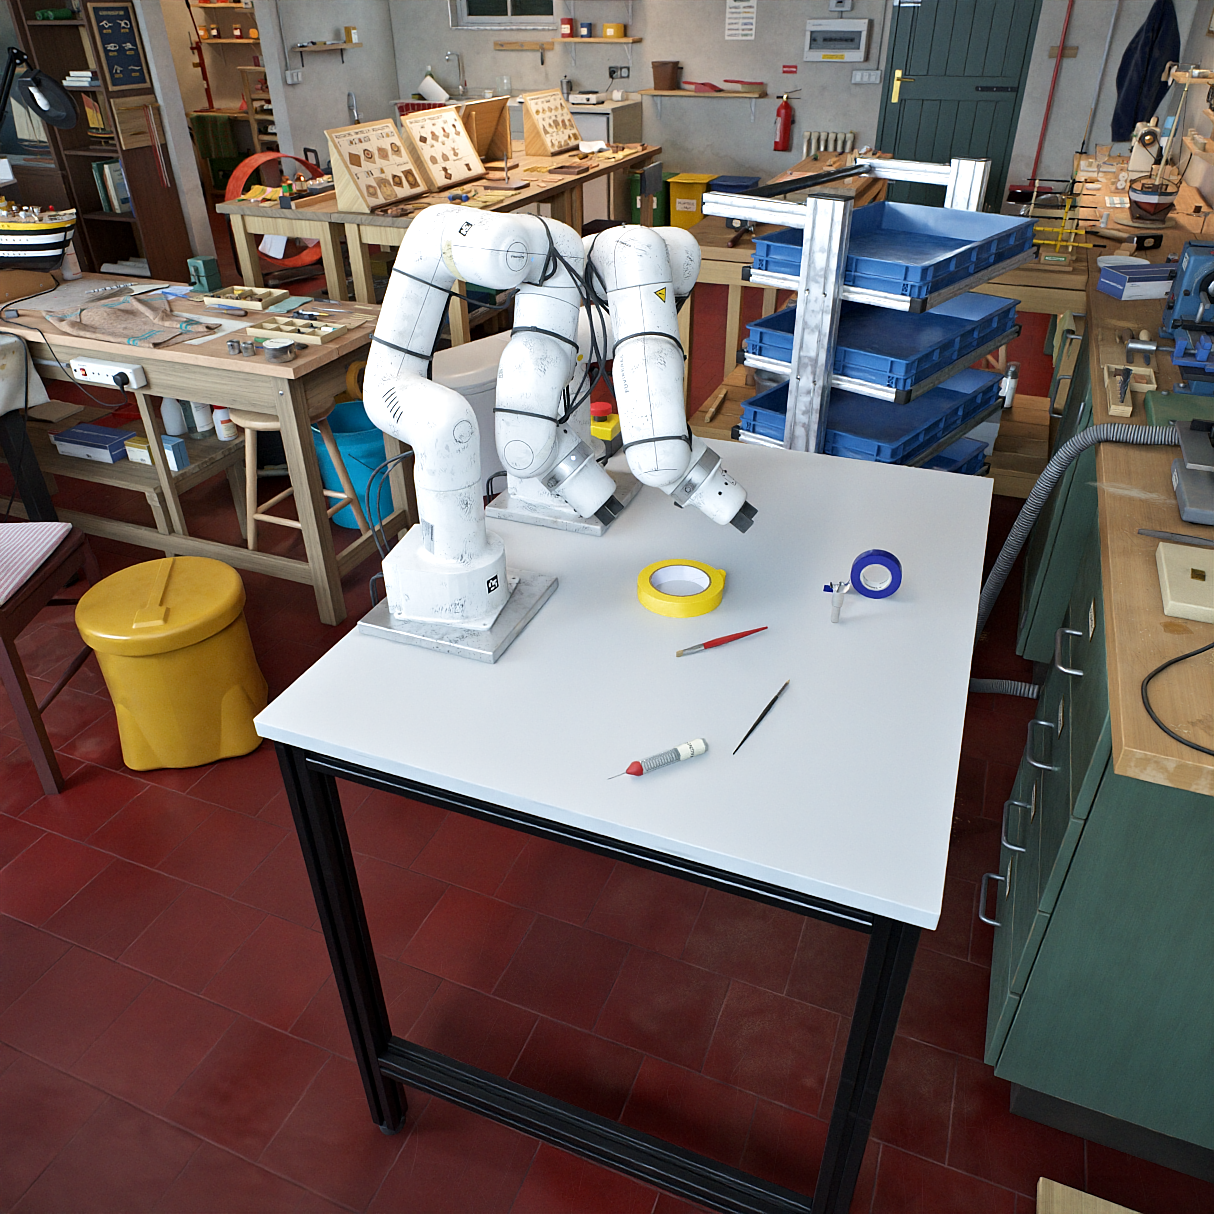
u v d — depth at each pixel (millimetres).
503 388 1120
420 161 4260
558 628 1204
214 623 2096
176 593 2156
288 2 6384
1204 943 1227
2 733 2360
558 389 1123
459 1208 1422
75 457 2952
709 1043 1643
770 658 1146
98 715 2416
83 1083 1592
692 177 6862
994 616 2766
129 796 2168
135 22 5398
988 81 6129
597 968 1772
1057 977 1351
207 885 1947
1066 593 2322
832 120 6581
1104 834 1201
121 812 2125
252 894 1927
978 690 2179
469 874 1966
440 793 1025
